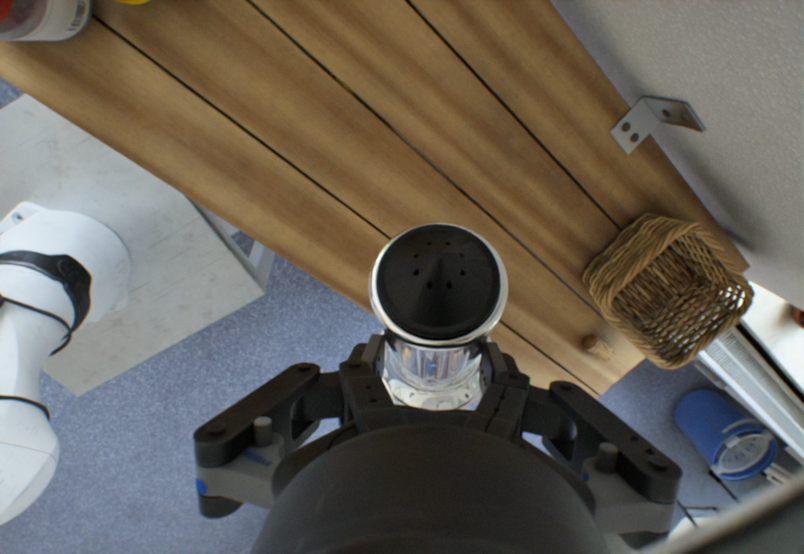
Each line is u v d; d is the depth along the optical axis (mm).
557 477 86
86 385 762
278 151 457
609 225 566
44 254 543
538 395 170
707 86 385
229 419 132
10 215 607
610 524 118
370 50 427
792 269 583
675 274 614
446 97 459
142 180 623
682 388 1959
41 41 382
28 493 398
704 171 538
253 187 469
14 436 395
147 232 658
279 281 1391
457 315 161
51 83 397
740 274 531
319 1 402
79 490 1655
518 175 513
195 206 656
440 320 161
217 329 1434
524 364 654
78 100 407
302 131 451
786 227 494
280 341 1495
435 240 166
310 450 121
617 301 621
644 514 119
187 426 1598
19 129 570
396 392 257
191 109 425
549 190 528
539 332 630
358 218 505
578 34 492
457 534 60
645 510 119
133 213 642
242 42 407
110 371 757
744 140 412
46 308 502
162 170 447
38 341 478
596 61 514
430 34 429
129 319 718
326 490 75
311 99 439
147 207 641
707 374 1315
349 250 522
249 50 411
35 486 403
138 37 392
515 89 467
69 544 1778
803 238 485
